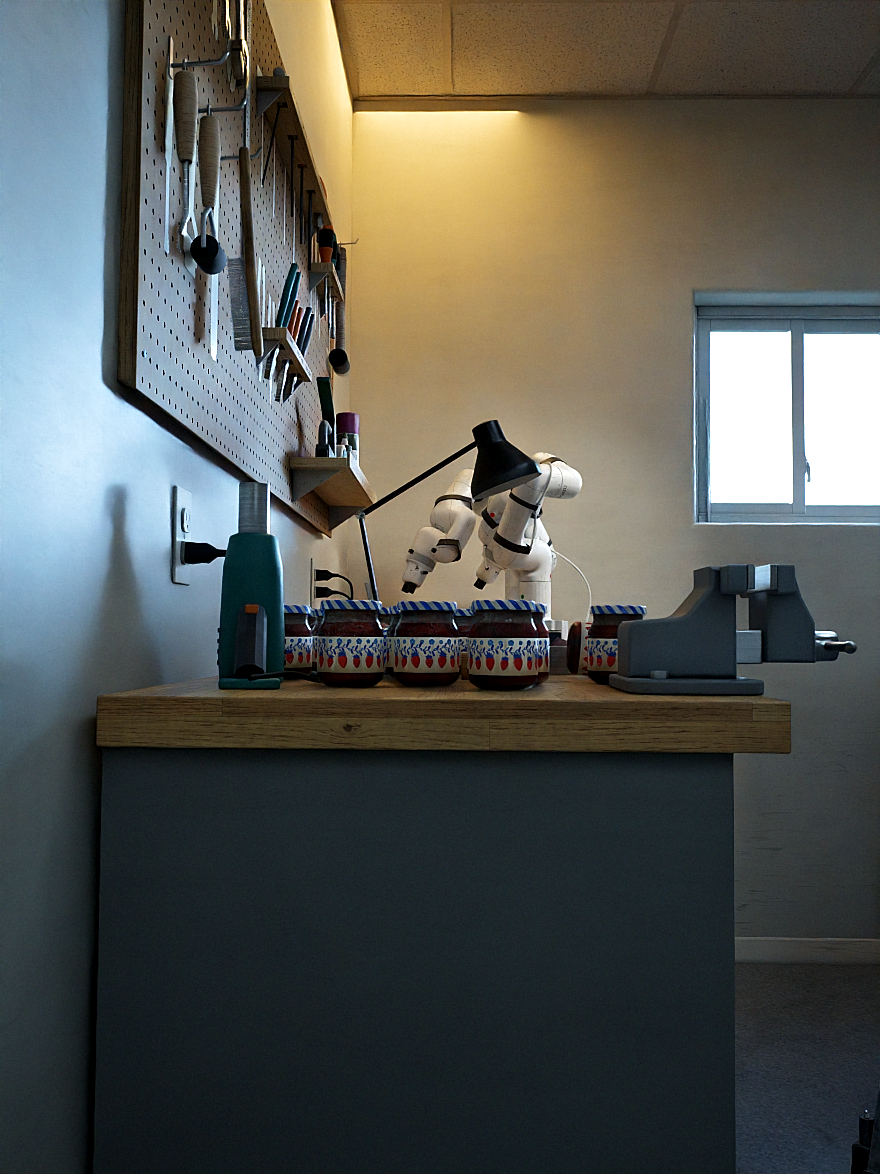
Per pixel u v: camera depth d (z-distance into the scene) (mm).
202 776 973
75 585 952
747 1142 2073
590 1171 949
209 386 1362
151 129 1099
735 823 3246
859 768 3245
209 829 971
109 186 1037
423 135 3368
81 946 973
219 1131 958
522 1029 956
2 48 793
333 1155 955
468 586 3297
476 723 950
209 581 1466
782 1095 2286
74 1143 958
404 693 1029
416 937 962
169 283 1171
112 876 971
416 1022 959
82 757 972
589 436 3311
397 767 970
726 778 963
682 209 3339
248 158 1384
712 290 3329
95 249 998
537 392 3321
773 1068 2429
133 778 974
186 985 965
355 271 3352
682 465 3301
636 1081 952
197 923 967
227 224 1461
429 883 964
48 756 891
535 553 2742
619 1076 952
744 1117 2180
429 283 3345
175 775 974
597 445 3309
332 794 970
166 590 1249
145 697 958
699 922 957
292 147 1824
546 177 3353
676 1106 950
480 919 962
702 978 955
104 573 1030
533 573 2760
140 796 973
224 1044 961
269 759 973
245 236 1379
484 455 1986
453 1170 952
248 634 1127
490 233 3348
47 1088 894
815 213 3329
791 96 3331
